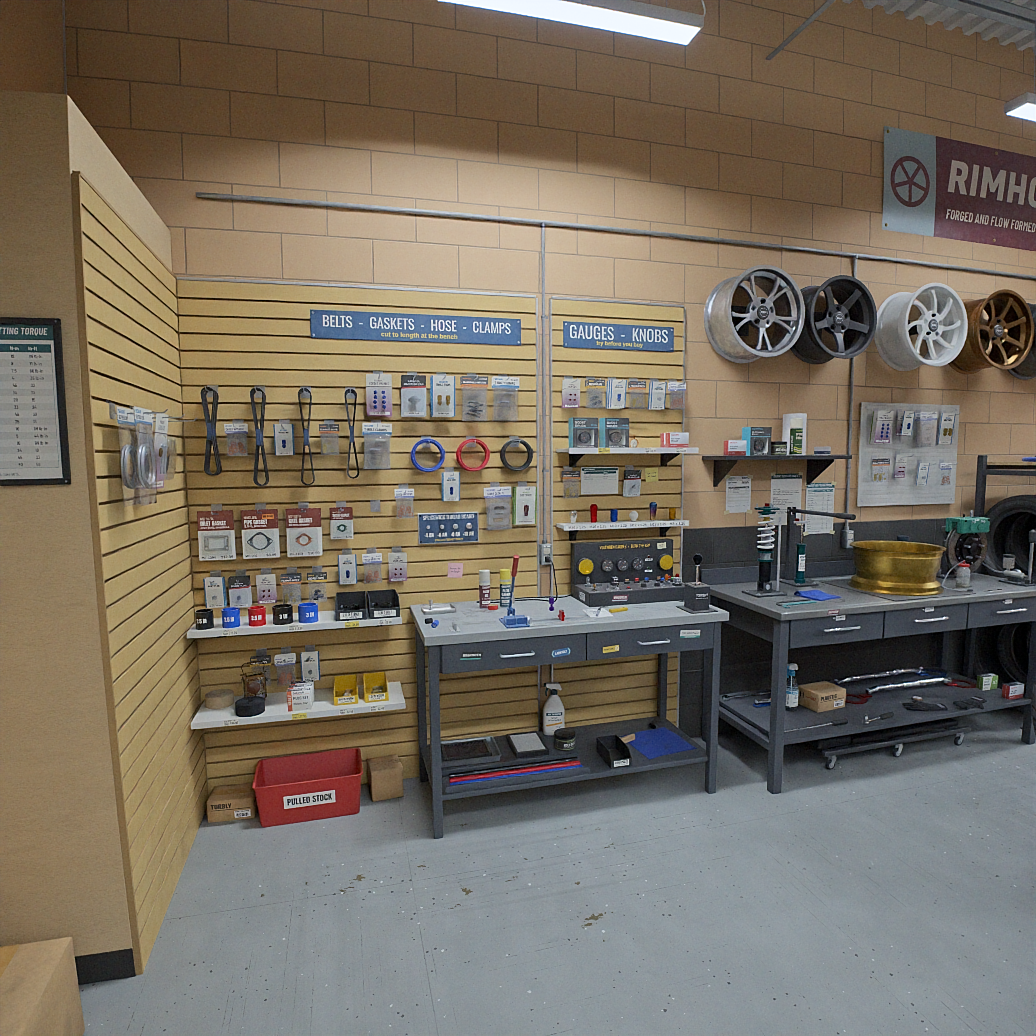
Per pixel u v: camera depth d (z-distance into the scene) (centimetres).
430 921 221.3
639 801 300.2
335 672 309.9
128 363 210.6
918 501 393.0
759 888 236.3
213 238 279.0
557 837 271.9
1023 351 374.6
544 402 324.1
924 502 394.3
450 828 279.3
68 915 187.9
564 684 342.3
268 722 303.8
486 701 331.6
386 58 290.1
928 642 409.7
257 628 274.3
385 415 300.1
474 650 265.6
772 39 339.9
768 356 329.2
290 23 278.0
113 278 197.6
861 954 201.9
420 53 293.8
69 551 179.1
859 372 375.0
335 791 285.6
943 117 374.4
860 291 343.8
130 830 194.2
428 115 297.6
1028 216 397.5
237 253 282.2
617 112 321.3
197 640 291.9
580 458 319.9
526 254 316.3
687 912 224.3
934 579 329.2
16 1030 140.1
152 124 268.0
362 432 302.3
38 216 168.9
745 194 344.5
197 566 288.9
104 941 191.3
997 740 355.2
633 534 344.3
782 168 348.9
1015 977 189.1
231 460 288.3
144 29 263.2
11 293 169.0
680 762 301.7
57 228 170.4
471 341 311.1
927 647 409.9
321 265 292.0
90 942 190.3
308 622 281.7
